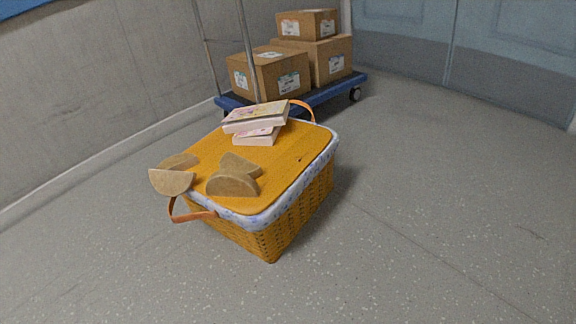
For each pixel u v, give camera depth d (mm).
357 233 751
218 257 741
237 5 754
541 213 668
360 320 549
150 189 1038
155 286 674
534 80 1027
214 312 605
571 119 954
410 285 595
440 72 1468
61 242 835
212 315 598
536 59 971
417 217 761
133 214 926
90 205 1000
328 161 763
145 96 1232
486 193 784
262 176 648
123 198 1012
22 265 746
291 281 657
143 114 1266
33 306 609
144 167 1181
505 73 1141
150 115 1296
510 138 1009
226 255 745
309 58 1169
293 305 603
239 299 630
